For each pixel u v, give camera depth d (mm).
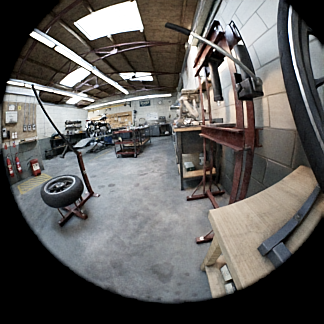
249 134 483
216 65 703
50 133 2635
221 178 1369
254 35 410
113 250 380
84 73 3798
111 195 1207
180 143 1320
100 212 821
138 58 3426
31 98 917
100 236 486
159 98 8061
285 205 130
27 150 814
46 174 1191
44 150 2166
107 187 1402
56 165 1868
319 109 67
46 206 428
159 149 3941
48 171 1364
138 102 8038
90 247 308
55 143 2922
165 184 1576
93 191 1162
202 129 1097
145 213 935
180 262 345
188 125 1321
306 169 194
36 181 735
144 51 2961
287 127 377
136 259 348
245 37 512
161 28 1855
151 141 5862
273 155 498
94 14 906
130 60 3542
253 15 284
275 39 256
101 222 673
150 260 359
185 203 1093
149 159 2863
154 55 3235
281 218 101
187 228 709
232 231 144
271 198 190
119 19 1378
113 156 3211
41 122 2068
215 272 151
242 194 506
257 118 664
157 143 5158
